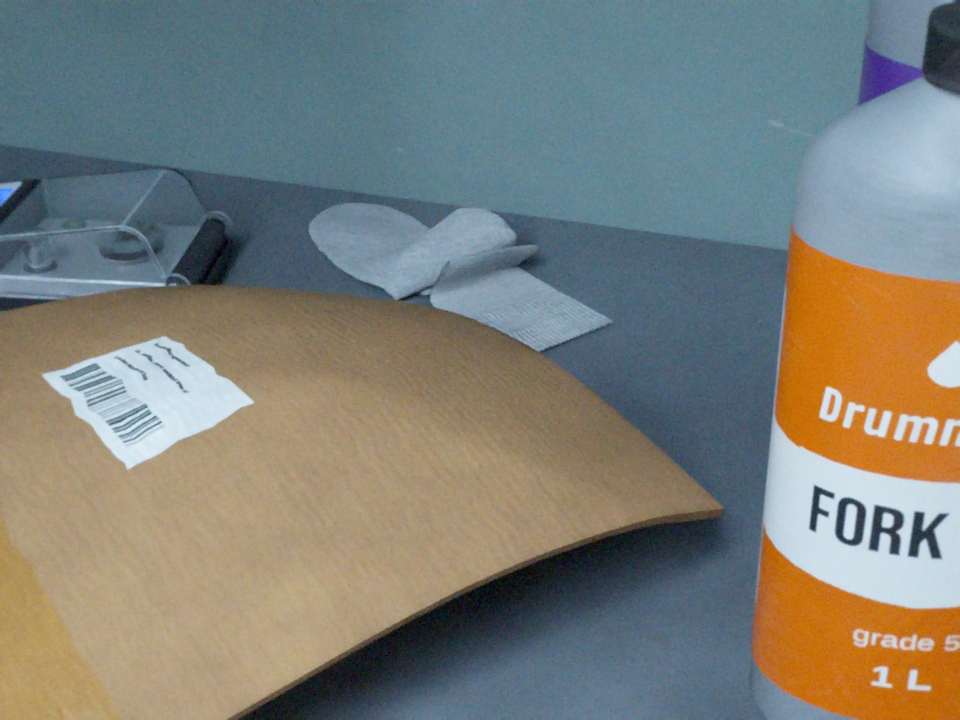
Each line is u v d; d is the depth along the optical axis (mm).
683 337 752
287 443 541
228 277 812
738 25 809
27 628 489
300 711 533
